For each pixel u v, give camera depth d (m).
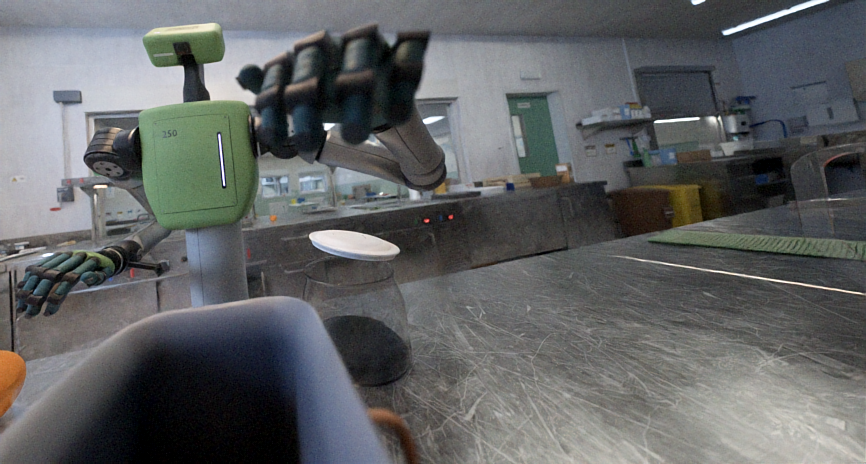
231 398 0.140
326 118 0.183
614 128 3.181
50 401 0.095
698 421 0.172
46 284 0.298
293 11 2.186
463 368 0.243
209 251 0.532
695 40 3.663
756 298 0.299
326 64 0.100
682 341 0.245
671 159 3.026
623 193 2.718
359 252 0.244
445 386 0.224
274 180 10.160
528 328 0.291
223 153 0.506
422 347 0.279
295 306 0.151
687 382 0.202
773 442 0.155
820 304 0.276
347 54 0.097
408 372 0.245
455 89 2.723
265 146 0.559
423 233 1.724
